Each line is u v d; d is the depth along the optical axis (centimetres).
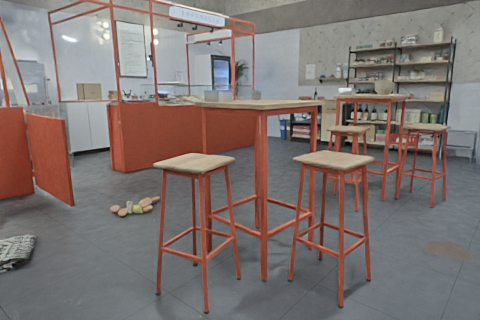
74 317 165.9
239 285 190.0
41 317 167.2
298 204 184.4
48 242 246.2
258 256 221.8
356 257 220.8
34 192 365.3
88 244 242.1
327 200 330.4
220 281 194.0
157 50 682.3
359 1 600.9
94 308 172.1
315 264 211.9
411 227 267.7
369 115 622.0
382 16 582.7
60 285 192.6
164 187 172.3
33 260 221.2
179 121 501.3
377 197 339.7
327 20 644.9
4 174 340.6
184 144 513.9
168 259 219.3
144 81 667.2
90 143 570.5
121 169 447.7
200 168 157.2
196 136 530.9
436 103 548.5
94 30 582.1
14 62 336.5
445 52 508.6
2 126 334.7
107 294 183.4
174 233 257.9
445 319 163.6
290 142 684.4
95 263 215.8
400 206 314.4
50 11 517.0
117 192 361.8
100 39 591.7
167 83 492.2
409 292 183.8
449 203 322.4
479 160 478.9
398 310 169.2
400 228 265.8
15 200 340.1
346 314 166.1
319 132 653.1
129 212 299.1
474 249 232.5
